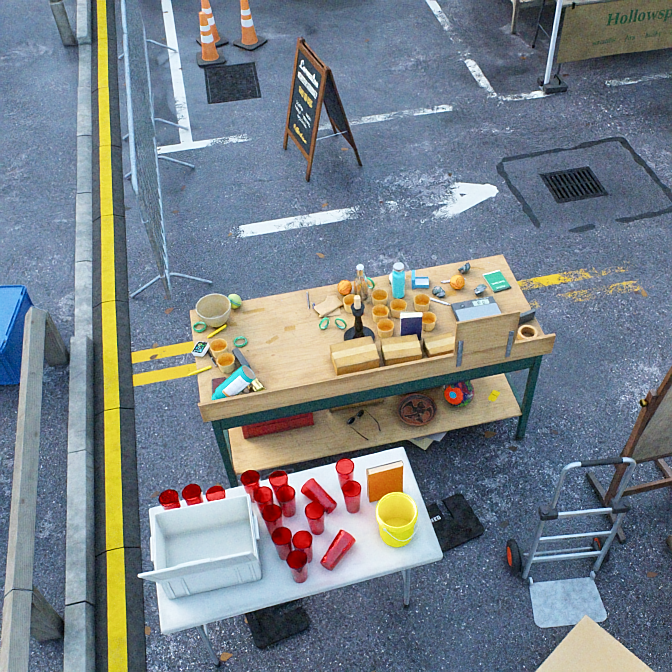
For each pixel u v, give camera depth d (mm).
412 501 3301
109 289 5445
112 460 4511
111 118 6880
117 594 3977
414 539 3396
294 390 3715
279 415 3890
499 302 4200
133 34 6375
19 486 3869
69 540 4121
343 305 4201
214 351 3914
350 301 4200
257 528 3231
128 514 4297
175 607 3209
